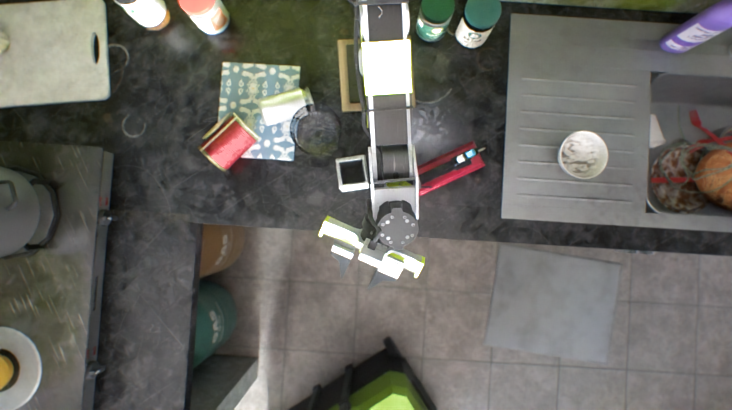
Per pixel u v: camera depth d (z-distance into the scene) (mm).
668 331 1858
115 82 1070
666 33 1069
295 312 1863
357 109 1055
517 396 1849
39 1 1077
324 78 1069
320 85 1069
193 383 1522
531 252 1867
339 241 741
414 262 734
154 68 1071
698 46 1068
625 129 1061
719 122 1252
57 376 963
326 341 1859
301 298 1865
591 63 1067
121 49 1072
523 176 1057
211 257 1480
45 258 972
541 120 1062
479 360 1855
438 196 1058
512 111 1063
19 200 872
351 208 1058
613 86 1065
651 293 1864
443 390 1851
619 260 1869
